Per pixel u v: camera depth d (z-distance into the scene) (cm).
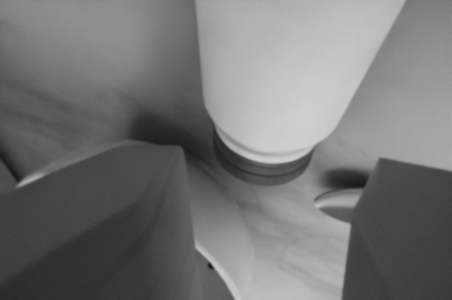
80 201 5.7
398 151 16.7
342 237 21.0
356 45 10.0
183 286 8.4
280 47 9.9
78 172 6.7
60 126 24.3
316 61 10.1
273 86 10.9
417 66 14.4
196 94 18.9
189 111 19.7
